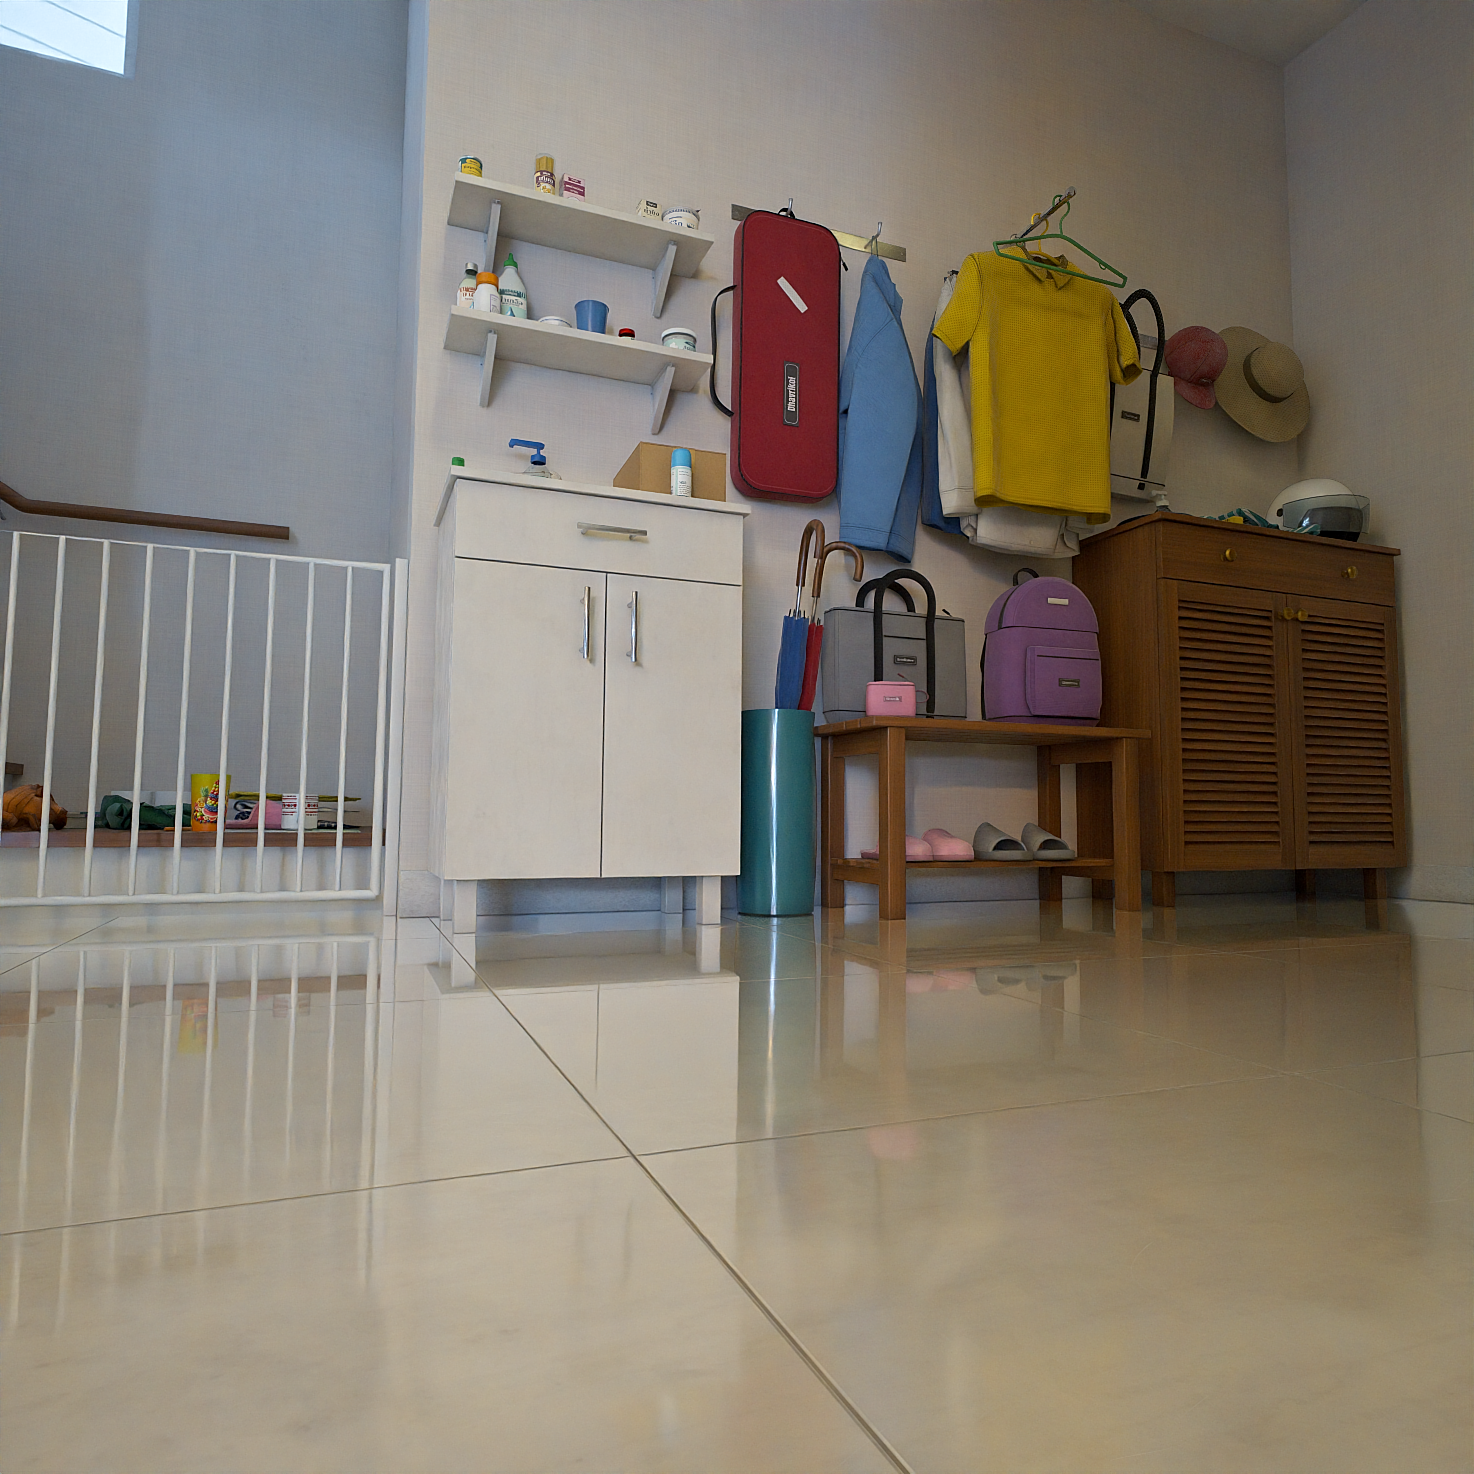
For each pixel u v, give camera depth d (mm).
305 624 3159
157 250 3074
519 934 1808
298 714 3133
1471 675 2674
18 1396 374
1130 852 2377
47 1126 693
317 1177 601
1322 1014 1130
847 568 2538
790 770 2198
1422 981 1367
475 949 1606
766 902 2177
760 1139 678
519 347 2179
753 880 2192
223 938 1716
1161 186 3046
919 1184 598
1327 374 3103
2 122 2942
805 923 2033
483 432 2212
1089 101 2959
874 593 2563
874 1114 737
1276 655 2628
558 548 1886
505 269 2189
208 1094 774
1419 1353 413
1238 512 2673
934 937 1817
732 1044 958
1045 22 2916
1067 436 2493
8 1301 447
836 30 2639
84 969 1372
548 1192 580
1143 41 3060
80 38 3091
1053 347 2494
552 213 2169
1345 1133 702
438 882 2099
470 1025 1033
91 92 3035
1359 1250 511
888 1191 586
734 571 2020
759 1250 505
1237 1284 473
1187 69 3124
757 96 2534
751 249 2392
